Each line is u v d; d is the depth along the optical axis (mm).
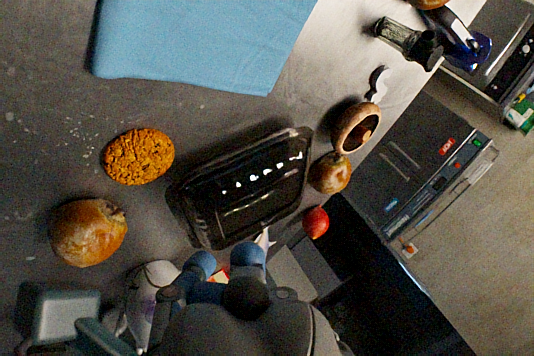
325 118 467
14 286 348
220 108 333
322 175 535
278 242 786
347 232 5552
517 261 1518
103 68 215
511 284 1513
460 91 1867
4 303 361
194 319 103
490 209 1713
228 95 326
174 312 155
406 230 1666
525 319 1393
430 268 1949
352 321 4494
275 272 2752
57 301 74
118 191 336
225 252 639
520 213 1562
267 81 333
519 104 1503
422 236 2043
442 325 3782
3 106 201
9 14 165
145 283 450
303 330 98
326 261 3707
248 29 274
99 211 305
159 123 302
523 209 1551
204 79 285
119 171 297
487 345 1522
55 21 186
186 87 290
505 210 1637
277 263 2844
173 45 245
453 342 3121
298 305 110
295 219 724
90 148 275
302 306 109
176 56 253
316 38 336
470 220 1802
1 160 227
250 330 102
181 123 318
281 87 363
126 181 313
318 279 3686
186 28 241
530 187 1539
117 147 280
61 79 216
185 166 369
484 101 1512
